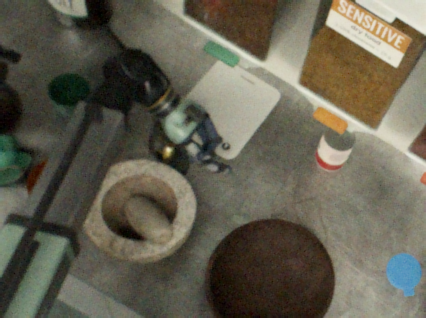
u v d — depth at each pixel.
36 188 0.902
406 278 1.384
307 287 1.289
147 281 1.218
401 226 1.450
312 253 1.299
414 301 1.380
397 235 1.437
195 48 1.478
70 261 0.921
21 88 1.302
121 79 1.031
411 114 1.410
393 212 1.459
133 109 1.362
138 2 1.481
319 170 1.444
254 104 1.444
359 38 0.966
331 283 1.263
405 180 1.508
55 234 0.873
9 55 0.955
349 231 1.402
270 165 1.410
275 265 1.300
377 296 1.358
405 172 1.517
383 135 1.523
